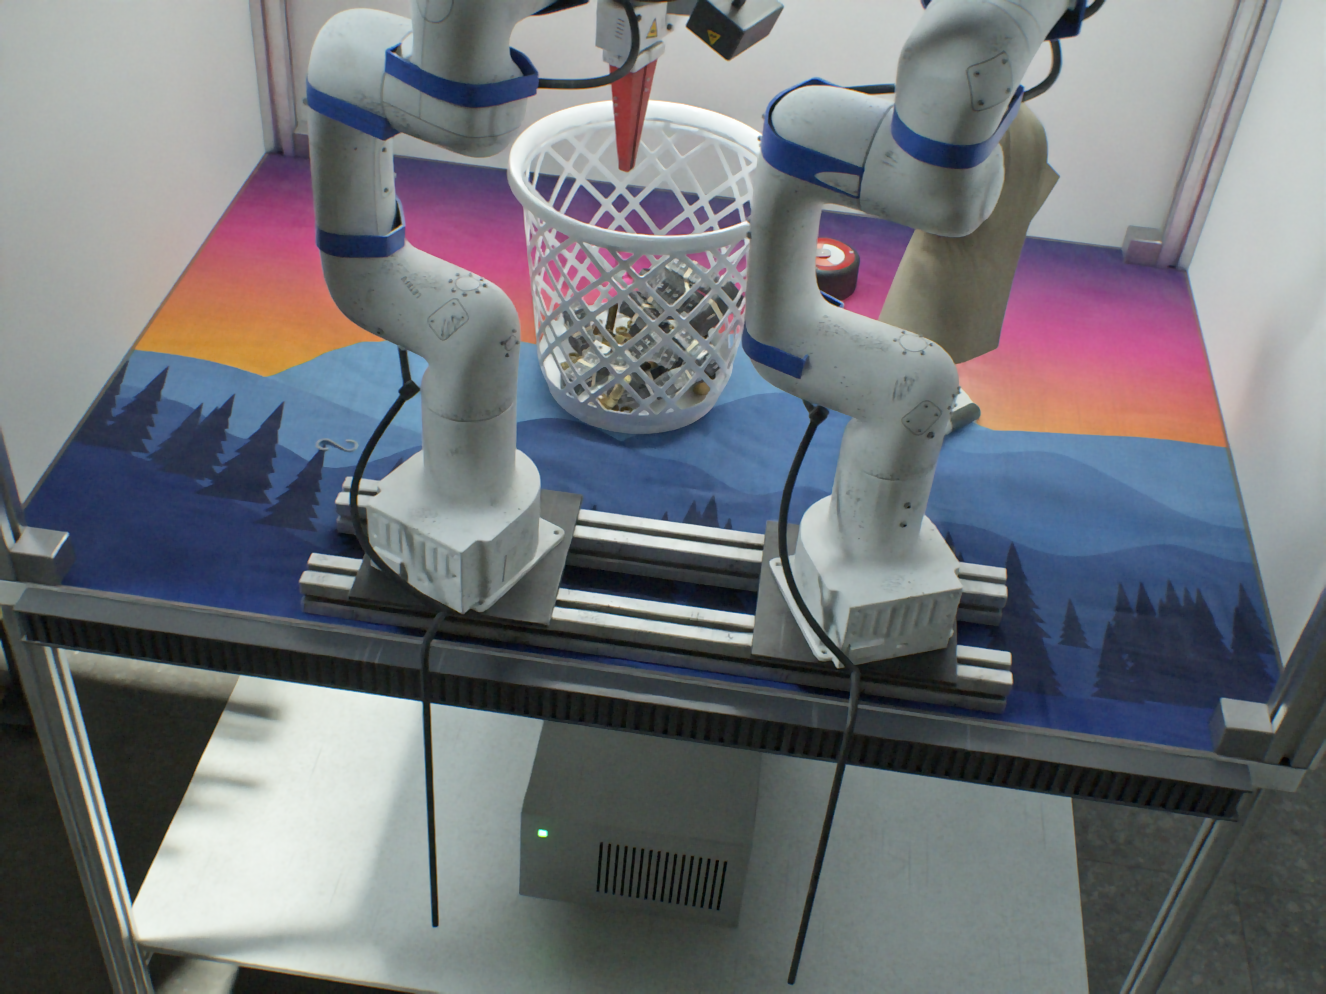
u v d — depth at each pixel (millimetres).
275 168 1993
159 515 1480
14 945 2098
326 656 1363
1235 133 1830
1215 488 1625
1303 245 1538
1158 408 1727
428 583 1347
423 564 1334
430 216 1930
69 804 1634
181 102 1723
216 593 1407
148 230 1683
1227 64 1776
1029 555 1524
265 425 1595
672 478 1576
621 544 1439
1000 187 1079
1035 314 1856
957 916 1970
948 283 1417
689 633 1354
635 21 1223
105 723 2400
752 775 1904
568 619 1357
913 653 1345
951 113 998
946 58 983
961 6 1001
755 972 1888
